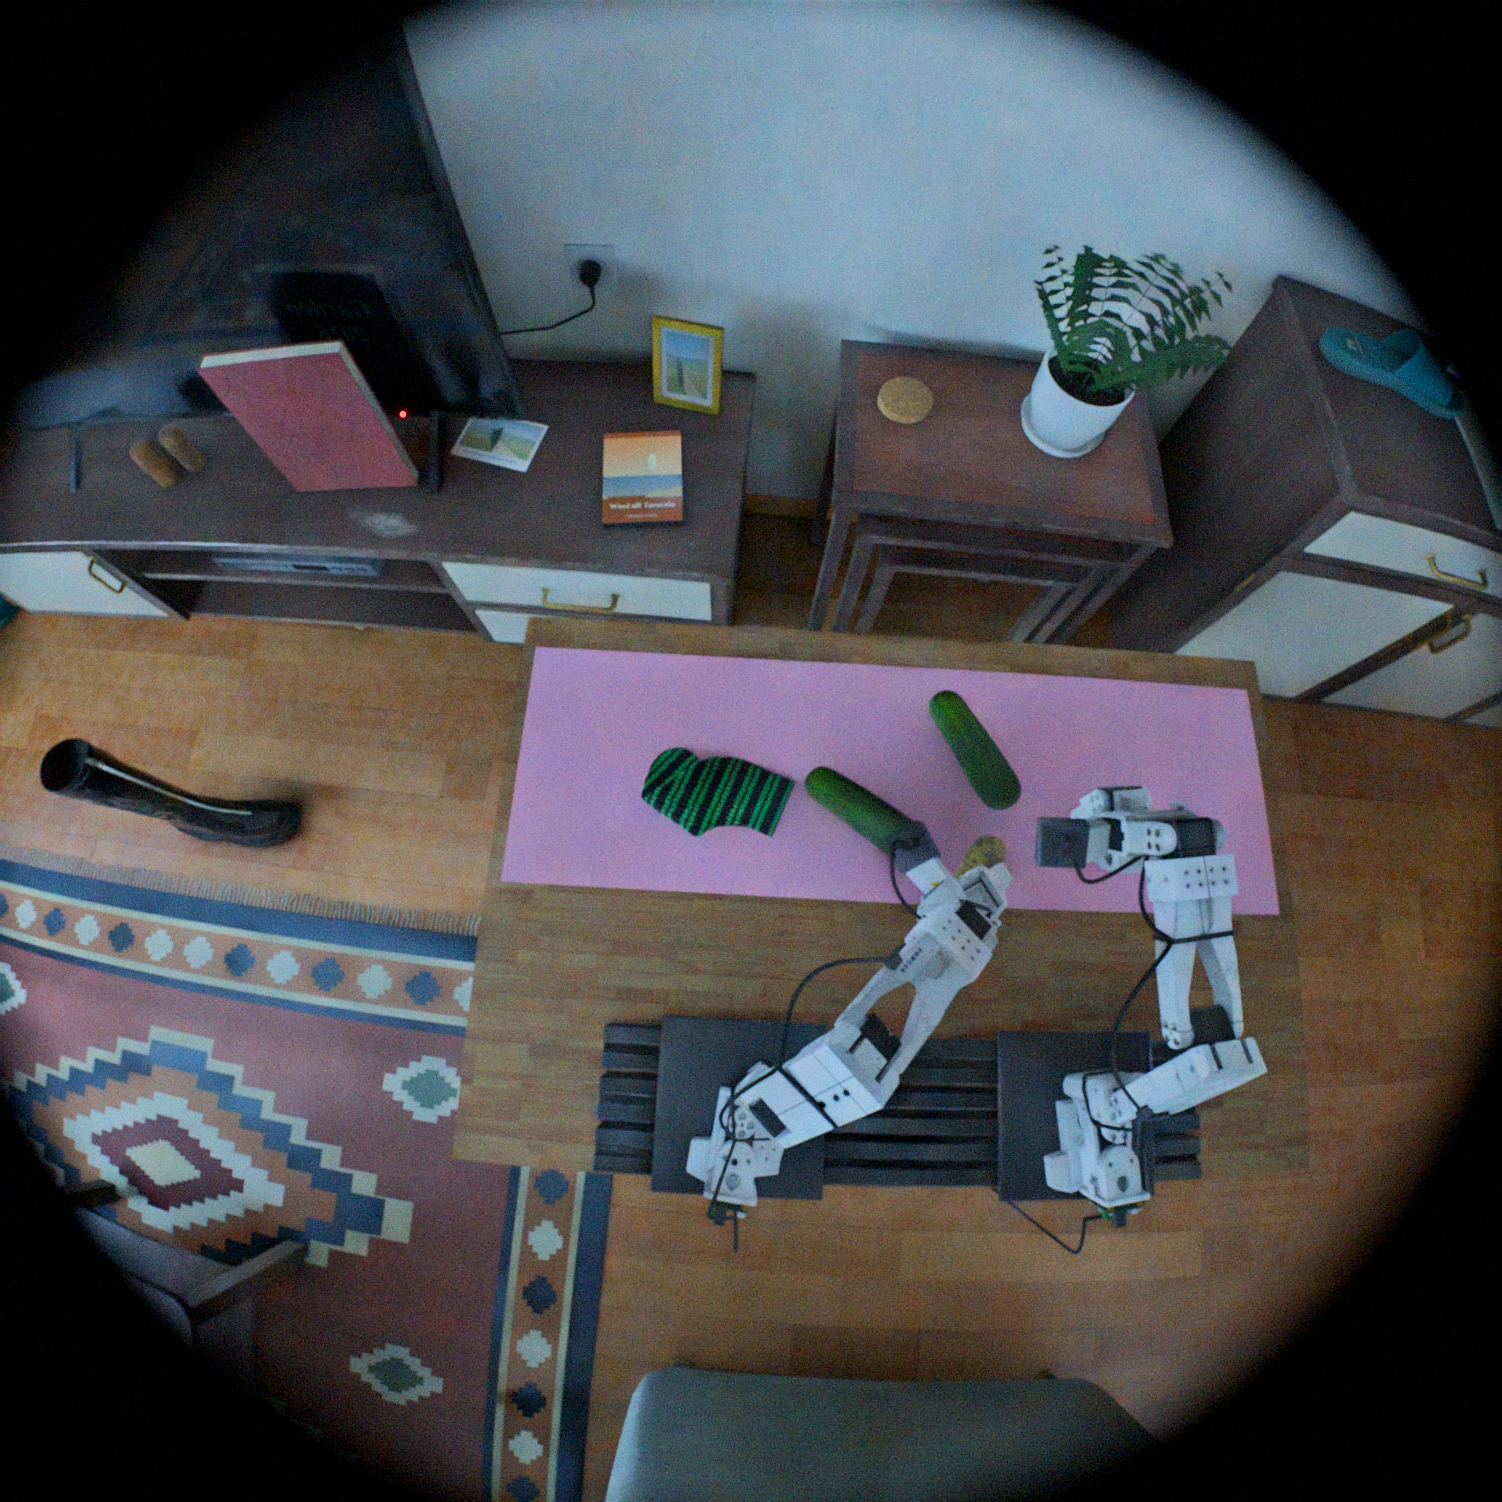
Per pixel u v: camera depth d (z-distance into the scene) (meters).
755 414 1.454
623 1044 0.671
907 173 0.940
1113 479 1.115
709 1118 0.641
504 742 1.573
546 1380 1.193
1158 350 0.929
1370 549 0.942
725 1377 1.077
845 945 0.734
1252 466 1.063
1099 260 0.925
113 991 1.384
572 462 1.202
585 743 0.793
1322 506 0.905
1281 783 1.571
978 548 1.149
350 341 0.992
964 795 0.781
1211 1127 0.680
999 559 1.214
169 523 1.165
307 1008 1.391
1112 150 0.853
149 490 1.187
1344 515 0.891
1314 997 1.424
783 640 0.837
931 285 1.120
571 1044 0.701
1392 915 1.477
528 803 0.772
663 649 0.832
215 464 1.203
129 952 1.410
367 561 1.304
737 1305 1.248
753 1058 0.657
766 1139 0.565
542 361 1.272
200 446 1.217
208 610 1.513
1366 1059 1.381
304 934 1.435
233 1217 1.259
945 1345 1.226
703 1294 1.253
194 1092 1.330
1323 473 0.899
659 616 1.326
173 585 1.445
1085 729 0.807
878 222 1.022
